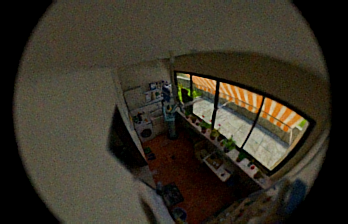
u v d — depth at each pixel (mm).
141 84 3005
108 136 728
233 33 242
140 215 376
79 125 340
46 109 110
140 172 2224
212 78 1744
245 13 82
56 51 64
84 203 97
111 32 162
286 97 515
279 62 477
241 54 954
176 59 2660
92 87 628
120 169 649
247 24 128
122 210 271
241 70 1070
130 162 2531
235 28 187
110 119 952
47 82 112
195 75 2210
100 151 477
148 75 2986
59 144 147
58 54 81
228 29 213
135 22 155
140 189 802
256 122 1093
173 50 953
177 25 222
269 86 730
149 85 3052
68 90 279
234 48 618
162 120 3325
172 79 3404
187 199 1463
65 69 216
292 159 349
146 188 1033
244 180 1305
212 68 1597
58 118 180
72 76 319
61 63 137
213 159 1712
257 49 400
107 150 591
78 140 290
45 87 102
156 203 557
